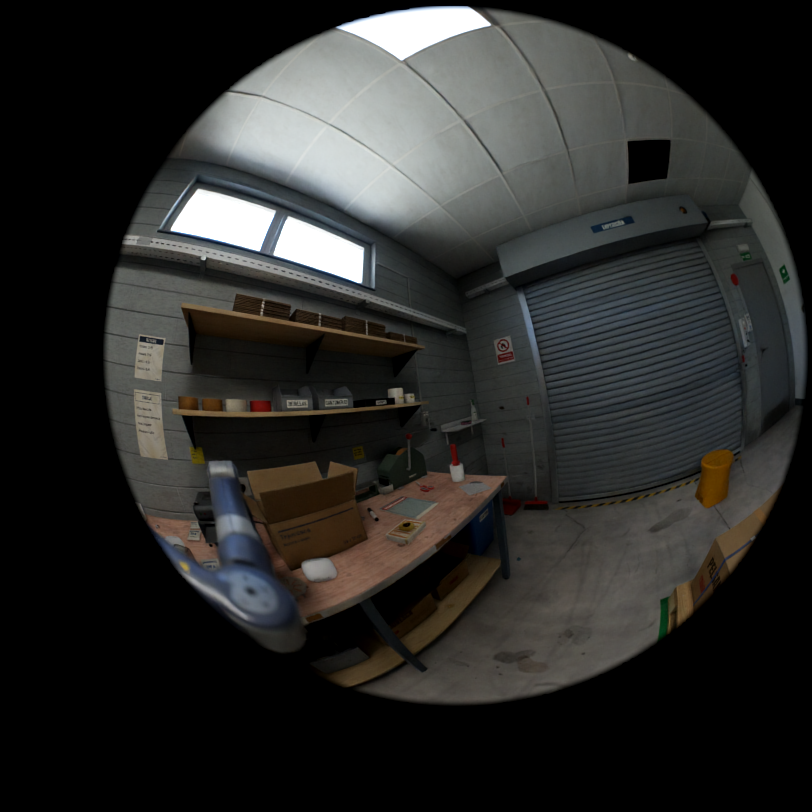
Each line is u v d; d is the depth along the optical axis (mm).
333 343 1079
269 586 56
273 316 698
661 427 1403
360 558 442
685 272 1287
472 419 2272
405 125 802
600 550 898
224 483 162
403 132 855
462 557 962
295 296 1042
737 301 846
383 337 1224
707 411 1085
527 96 585
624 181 1169
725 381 963
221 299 632
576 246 1711
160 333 290
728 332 957
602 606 375
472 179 1360
